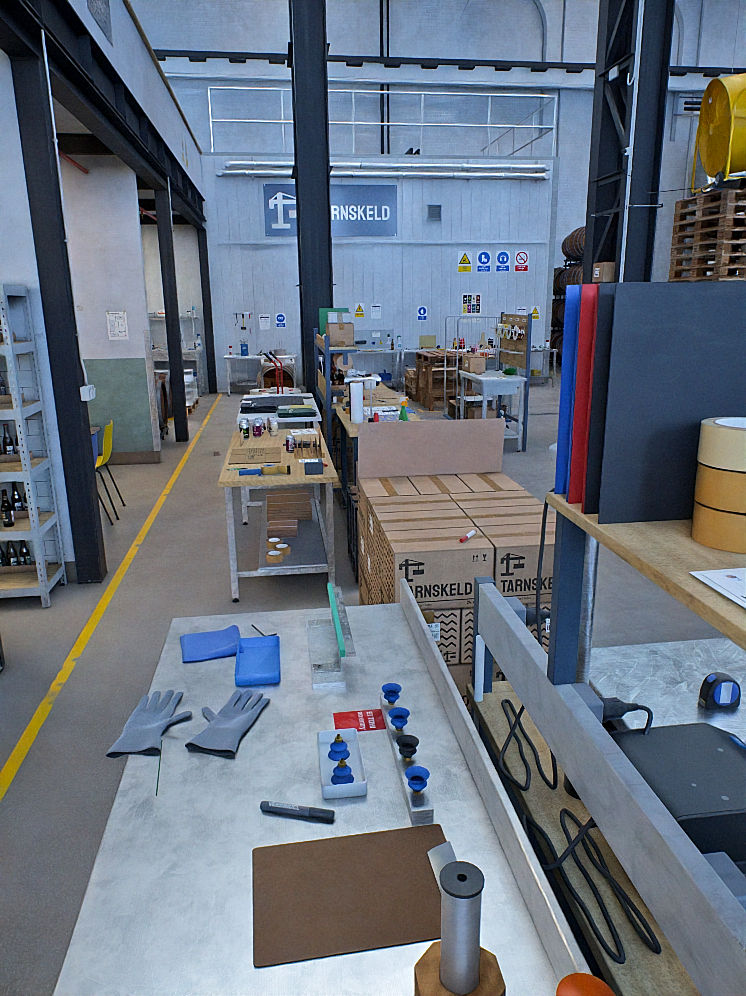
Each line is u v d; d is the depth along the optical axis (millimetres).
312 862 1190
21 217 4187
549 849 1217
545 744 1501
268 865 1185
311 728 1567
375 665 1833
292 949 1031
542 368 15349
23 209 4177
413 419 5550
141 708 1629
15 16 3819
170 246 8925
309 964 1011
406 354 14991
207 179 13615
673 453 972
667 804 1053
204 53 17240
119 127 6278
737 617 696
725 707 1464
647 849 894
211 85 17965
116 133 6296
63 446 4539
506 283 14891
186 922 1081
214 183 13651
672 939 843
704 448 881
